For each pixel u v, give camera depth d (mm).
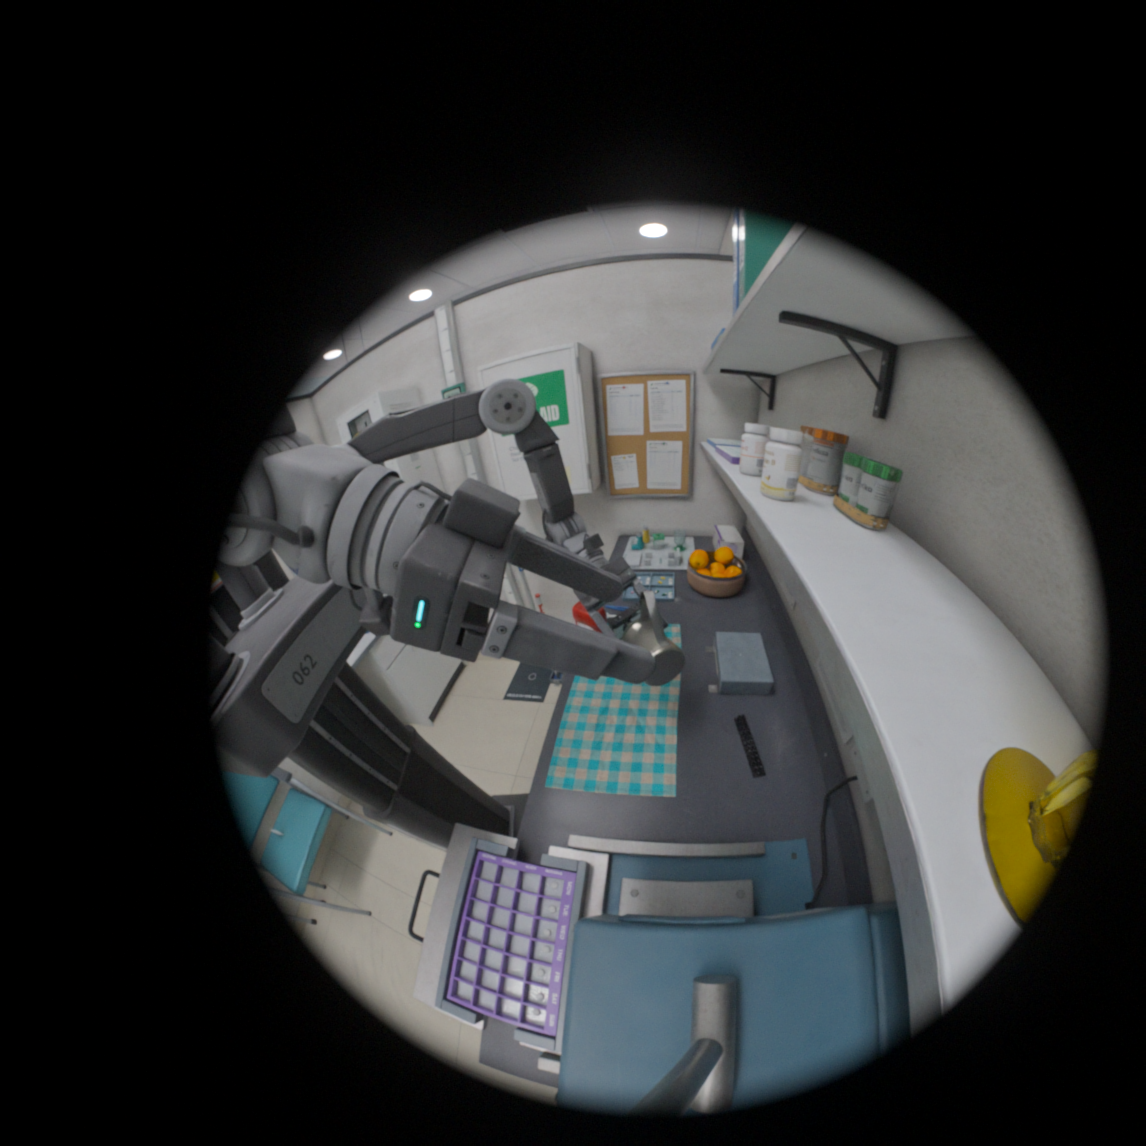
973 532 198
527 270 1024
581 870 361
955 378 149
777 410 724
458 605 112
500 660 2042
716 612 902
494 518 125
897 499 317
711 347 686
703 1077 56
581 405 804
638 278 556
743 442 445
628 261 503
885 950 121
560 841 451
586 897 352
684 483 1155
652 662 188
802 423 579
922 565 240
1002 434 125
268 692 123
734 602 940
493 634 126
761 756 564
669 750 580
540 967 270
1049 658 121
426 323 560
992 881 54
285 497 60
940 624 166
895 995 93
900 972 105
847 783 448
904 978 100
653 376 839
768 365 556
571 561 217
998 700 114
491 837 406
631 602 946
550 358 673
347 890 804
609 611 914
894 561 239
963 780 87
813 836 440
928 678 130
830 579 203
